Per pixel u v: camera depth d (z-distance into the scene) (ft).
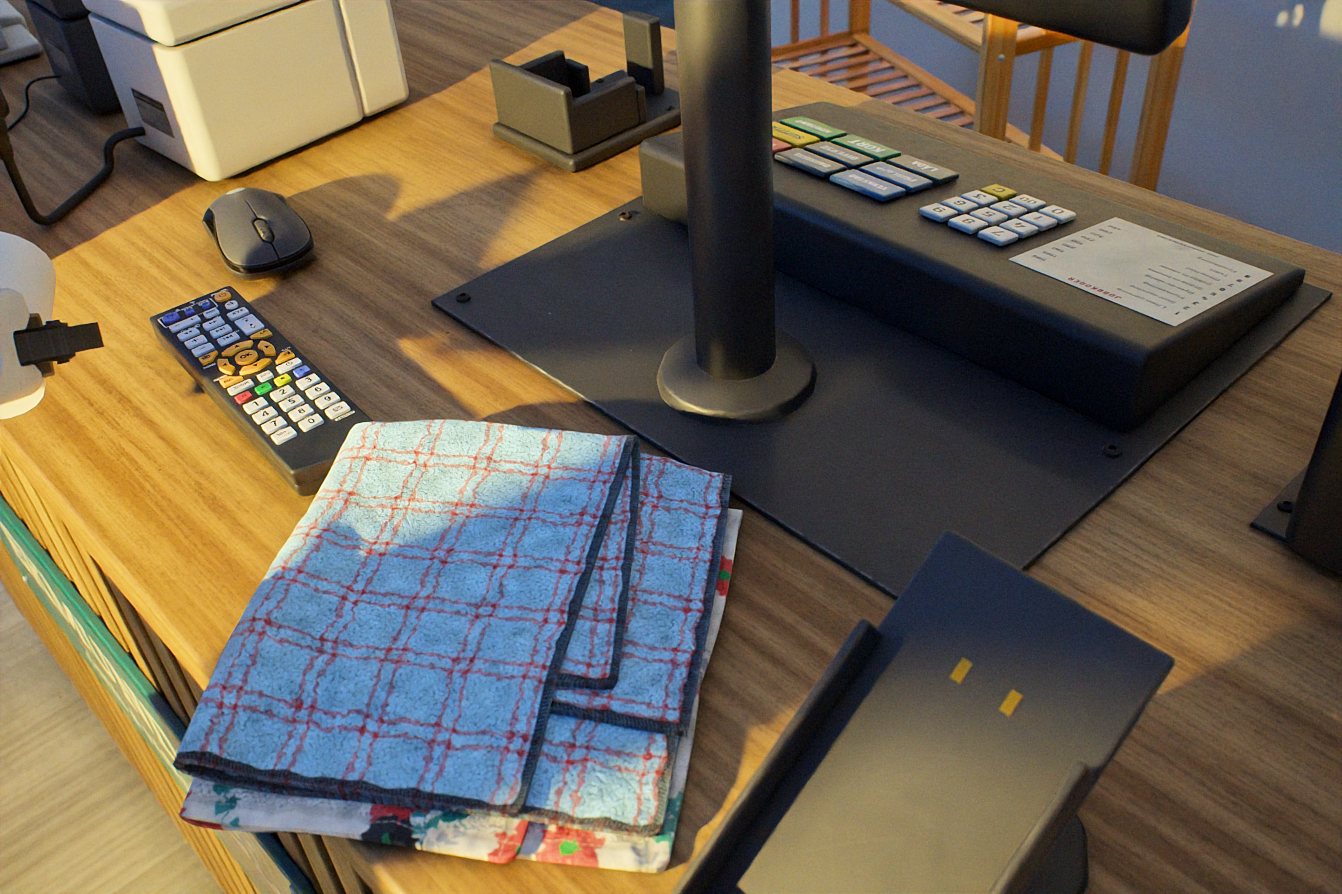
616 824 1.528
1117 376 2.005
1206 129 6.024
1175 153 6.207
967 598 1.411
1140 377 1.979
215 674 1.655
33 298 2.088
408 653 1.676
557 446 1.977
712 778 1.601
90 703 5.100
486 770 1.570
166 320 2.416
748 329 2.107
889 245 2.265
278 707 1.641
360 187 2.965
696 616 1.759
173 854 5.092
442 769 1.576
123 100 3.120
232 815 1.607
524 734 1.594
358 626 1.721
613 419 2.192
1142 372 1.973
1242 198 6.058
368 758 1.596
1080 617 1.346
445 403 2.270
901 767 1.365
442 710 1.620
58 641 4.747
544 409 2.236
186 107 2.873
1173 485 1.975
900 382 2.209
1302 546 1.800
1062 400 2.117
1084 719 1.300
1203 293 2.172
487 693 1.624
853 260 2.335
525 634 1.691
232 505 2.085
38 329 1.847
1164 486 1.974
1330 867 1.451
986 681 1.363
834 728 1.418
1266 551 1.850
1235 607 1.769
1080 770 1.233
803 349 2.257
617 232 2.691
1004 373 2.187
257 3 2.877
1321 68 5.488
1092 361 2.028
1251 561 1.836
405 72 3.499
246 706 1.633
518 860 1.527
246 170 3.076
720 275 2.037
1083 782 1.244
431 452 1.988
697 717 1.679
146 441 2.238
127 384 2.383
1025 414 2.116
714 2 1.748
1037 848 1.232
